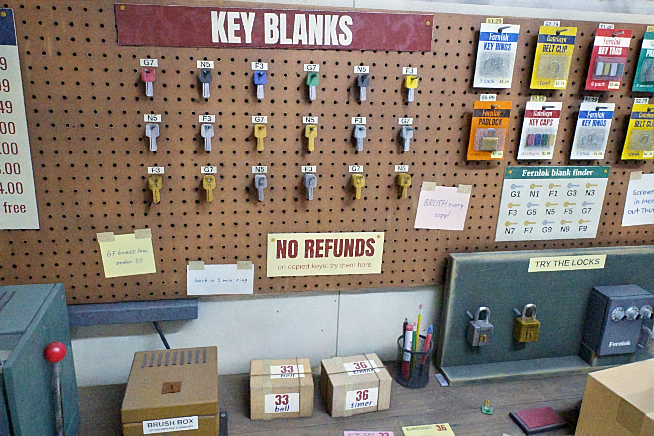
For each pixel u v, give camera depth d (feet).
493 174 3.924
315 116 3.524
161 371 3.244
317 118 3.526
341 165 3.668
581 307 4.259
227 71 3.324
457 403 3.840
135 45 3.173
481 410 3.776
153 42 3.178
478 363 4.230
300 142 3.560
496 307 4.091
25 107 3.161
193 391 3.073
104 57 3.161
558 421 3.629
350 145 3.635
